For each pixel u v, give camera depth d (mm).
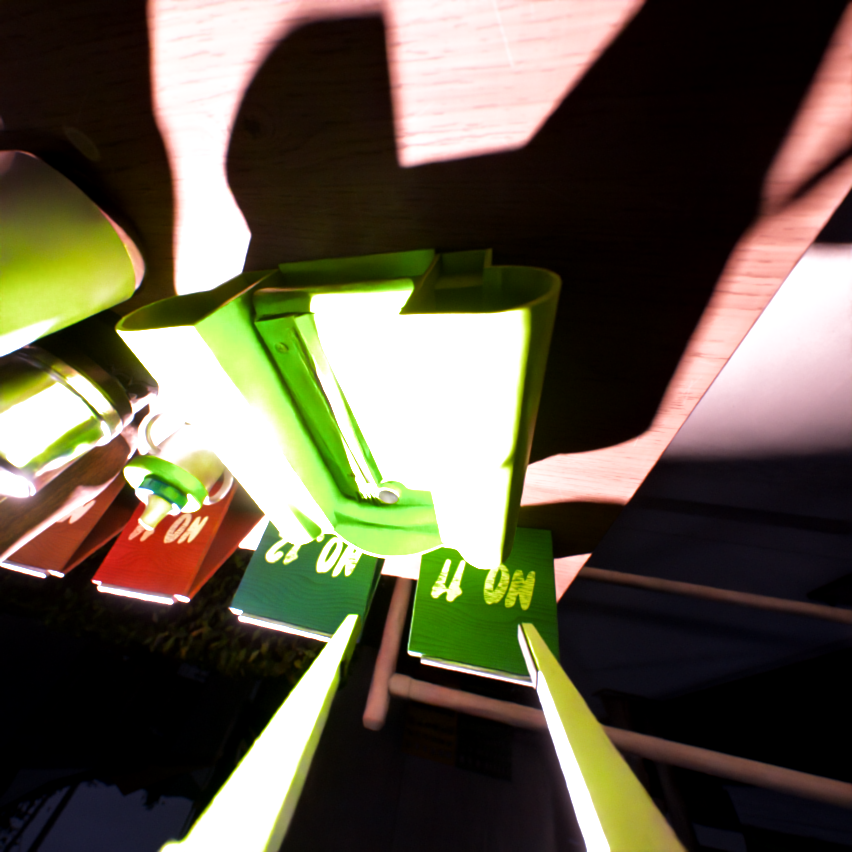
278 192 176
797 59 115
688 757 717
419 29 127
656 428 234
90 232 177
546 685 138
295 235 190
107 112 166
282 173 170
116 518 464
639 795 99
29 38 152
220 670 960
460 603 323
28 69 160
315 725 121
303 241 191
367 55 135
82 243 174
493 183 156
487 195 159
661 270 167
